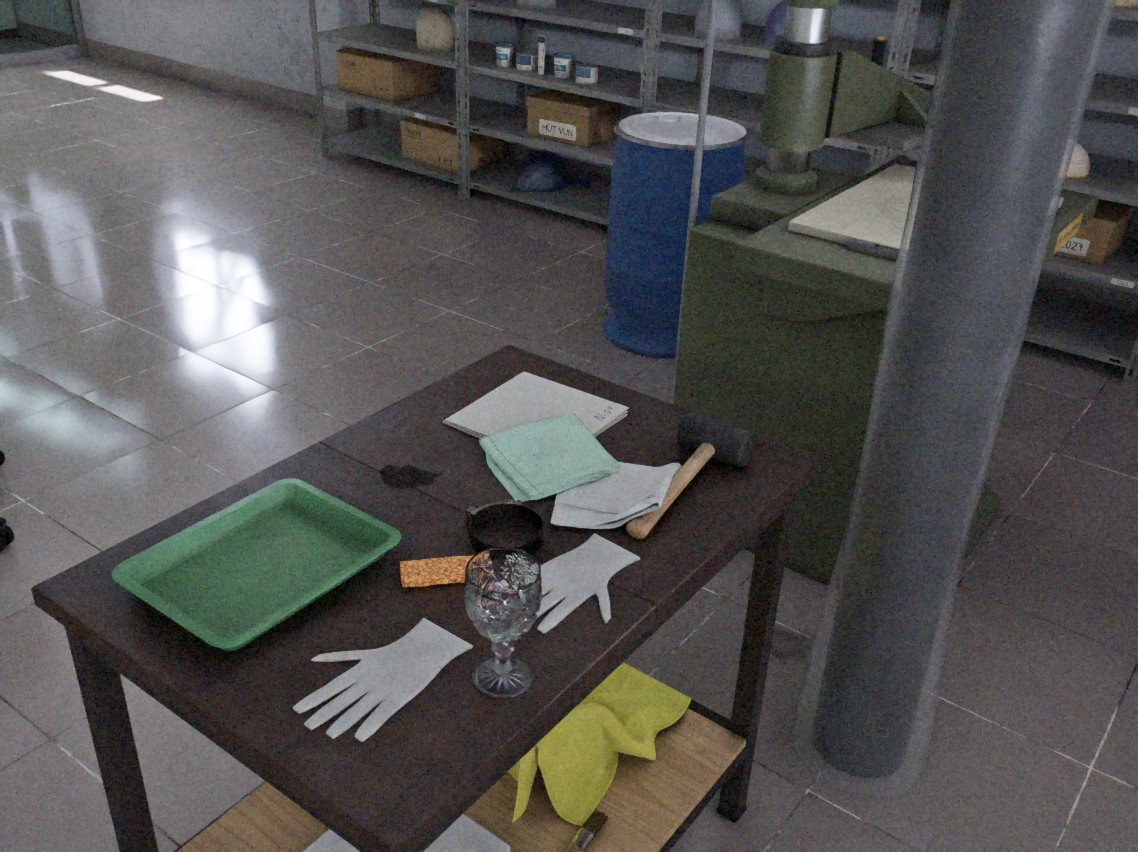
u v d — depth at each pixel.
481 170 5.445
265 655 1.285
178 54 7.179
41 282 4.246
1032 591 2.741
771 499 1.610
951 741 2.289
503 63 4.987
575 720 1.797
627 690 2.059
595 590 1.404
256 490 1.589
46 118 6.315
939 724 2.330
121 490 3.008
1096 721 2.355
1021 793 2.174
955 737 2.299
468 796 1.145
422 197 5.311
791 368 2.548
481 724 1.199
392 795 1.111
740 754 1.969
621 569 1.451
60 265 4.402
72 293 4.165
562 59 4.779
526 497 1.588
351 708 1.209
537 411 1.804
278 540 1.477
